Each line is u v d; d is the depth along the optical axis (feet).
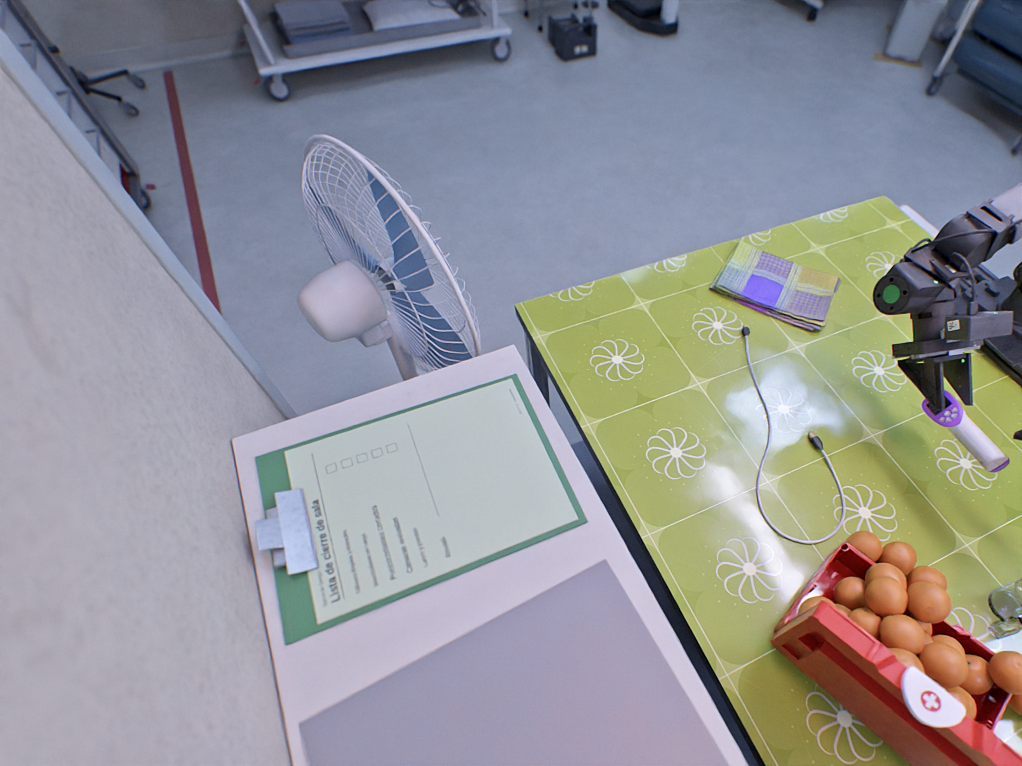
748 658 2.439
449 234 8.003
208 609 1.447
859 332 3.540
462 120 9.639
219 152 8.824
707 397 3.205
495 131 9.499
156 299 1.941
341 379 6.523
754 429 3.099
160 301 1.969
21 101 1.562
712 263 3.834
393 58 10.710
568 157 9.178
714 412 3.150
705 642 2.467
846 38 12.074
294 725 1.589
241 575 1.720
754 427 3.106
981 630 2.551
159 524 1.382
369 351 6.769
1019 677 2.161
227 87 9.879
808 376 3.324
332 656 1.692
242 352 2.671
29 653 0.870
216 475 1.838
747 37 11.885
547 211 8.387
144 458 1.438
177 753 1.110
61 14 9.142
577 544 1.921
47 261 1.365
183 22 9.881
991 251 2.459
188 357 2.015
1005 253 8.331
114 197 1.895
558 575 1.859
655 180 8.938
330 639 1.718
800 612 2.349
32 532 0.974
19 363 1.117
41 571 0.959
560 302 3.566
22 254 1.275
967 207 8.918
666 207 8.570
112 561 1.152
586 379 3.237
